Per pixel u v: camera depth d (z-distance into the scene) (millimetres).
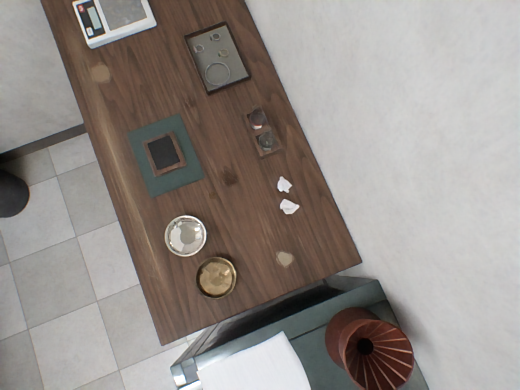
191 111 994
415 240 587
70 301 1705
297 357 824
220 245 930
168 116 992
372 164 632
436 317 628
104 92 1005
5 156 1773
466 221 435
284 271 917
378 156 596
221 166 966
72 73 1016
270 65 1015
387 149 556
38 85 1406
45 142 1789
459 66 349
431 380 784
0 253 1747
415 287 665
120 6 1016
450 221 468
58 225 1768
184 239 929
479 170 378
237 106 995
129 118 992
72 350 1667
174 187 954
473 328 521
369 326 696
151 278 917
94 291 1712
